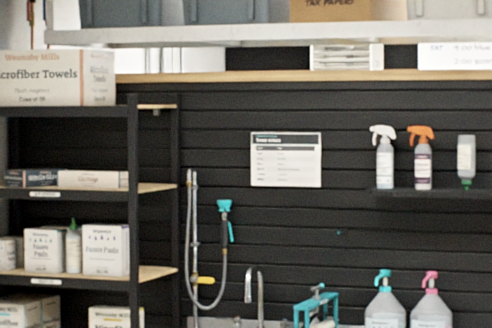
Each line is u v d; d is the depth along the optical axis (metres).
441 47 7.515
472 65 7.456
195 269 5.354
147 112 5.455
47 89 5.177
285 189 5.259
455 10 4.782
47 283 5.156
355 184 5.151
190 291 5.307
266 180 5.275
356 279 5.168
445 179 5.023
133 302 5.026
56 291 5.663
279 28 4.974
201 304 5.408
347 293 5.183
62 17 6.095
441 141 5.022
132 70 6.801
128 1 5.244
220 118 5.340
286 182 5.246
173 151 5.371
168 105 5.283
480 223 4.982
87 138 5.559
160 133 5.438
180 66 7.375
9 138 5.671
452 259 5.027
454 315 5.034
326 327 4.908
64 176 5.221
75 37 5.283
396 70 5.059
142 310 5.196
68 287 5.124
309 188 5.234
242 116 5.306
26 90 5.205
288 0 5.241
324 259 5.211
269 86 5.259
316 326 4.847
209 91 5.367
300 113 5.218
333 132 5.173
